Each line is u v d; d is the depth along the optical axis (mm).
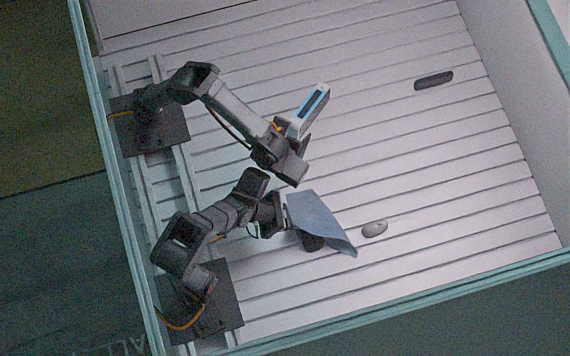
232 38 2866
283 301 2527
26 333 3375
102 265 3477
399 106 2756
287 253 2581
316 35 2856
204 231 2103
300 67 2812
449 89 2777
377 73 2801
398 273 2554
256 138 2326
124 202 1663
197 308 2394
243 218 2316
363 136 2719
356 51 2832
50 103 3744
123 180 2677
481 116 2741
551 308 1872
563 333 2131
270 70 2809
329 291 2537
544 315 1907
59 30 3881
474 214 2632
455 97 2767
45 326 3386
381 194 2647
